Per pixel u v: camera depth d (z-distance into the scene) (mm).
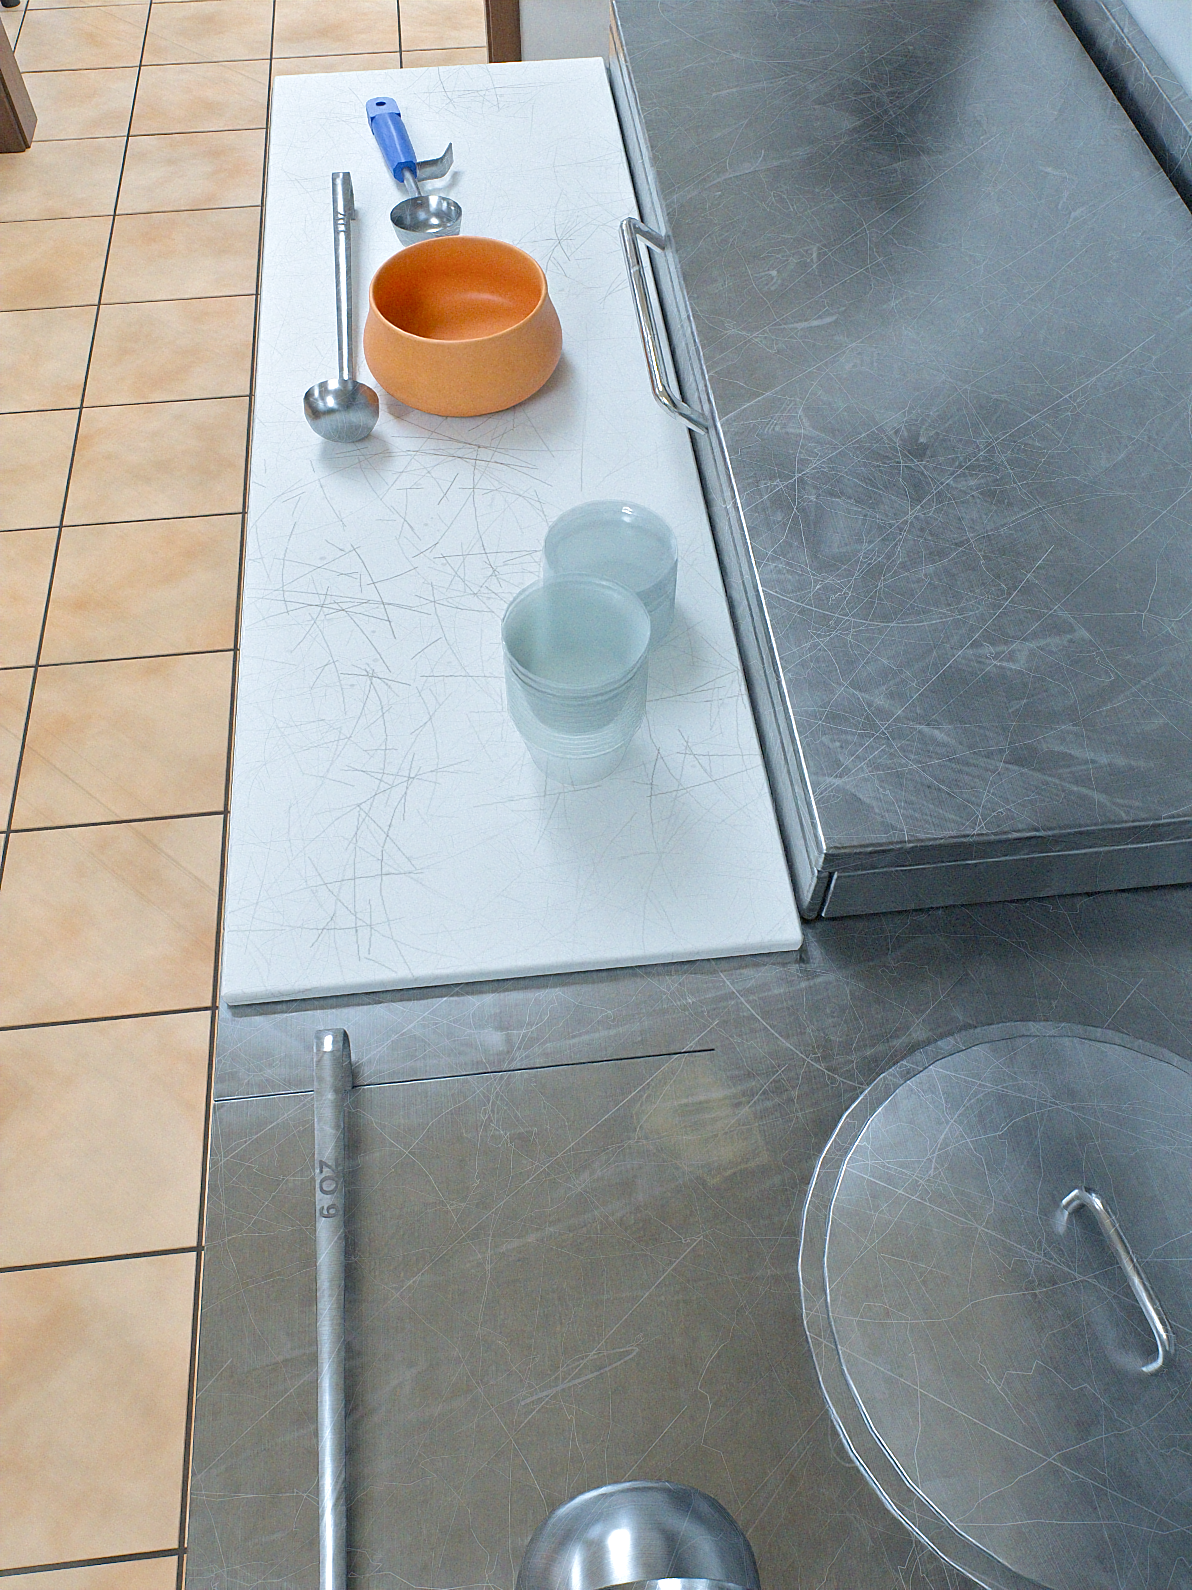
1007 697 667
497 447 862
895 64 1029
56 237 2578
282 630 772
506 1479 529
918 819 624
